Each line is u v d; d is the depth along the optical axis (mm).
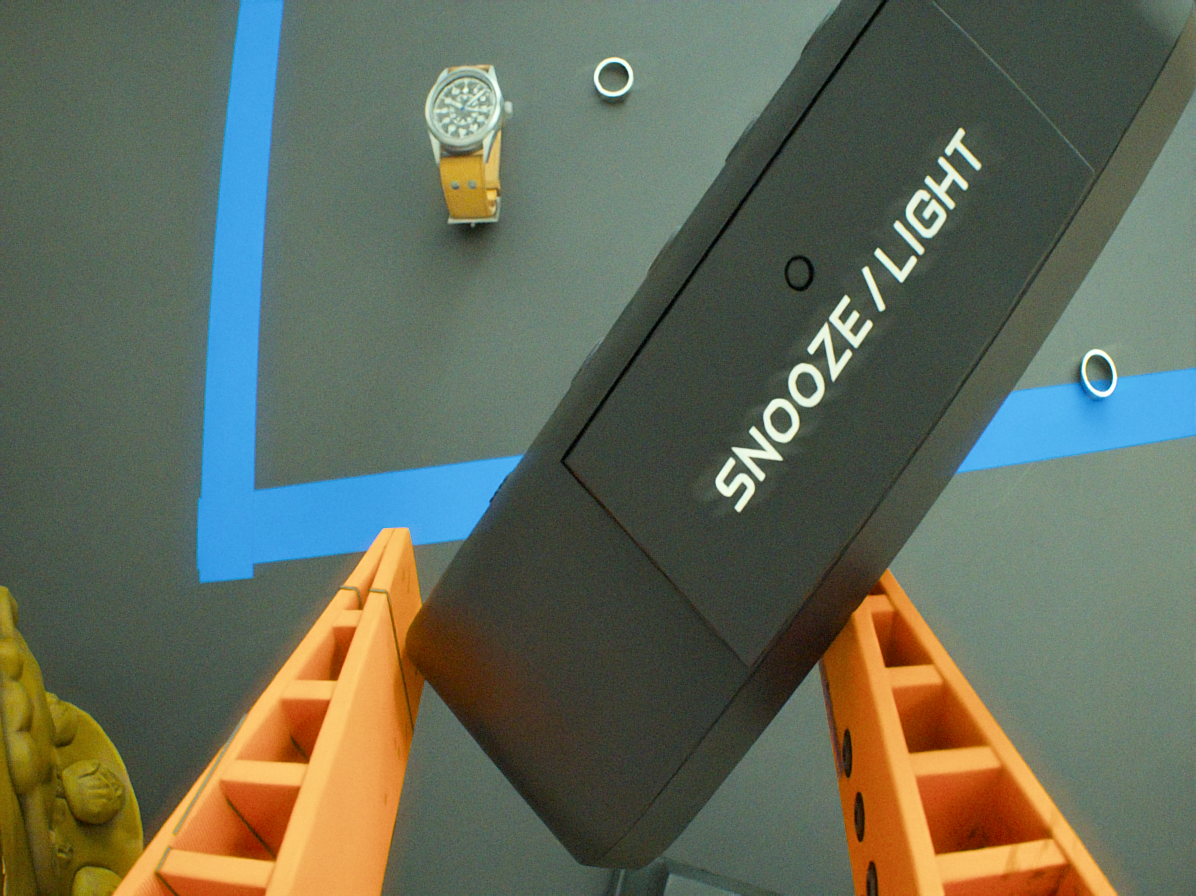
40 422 512
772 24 548
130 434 506
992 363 103
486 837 443
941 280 99
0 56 593
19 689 256
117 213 544
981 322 98
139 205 544
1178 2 96
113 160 555
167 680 470
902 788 88
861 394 101
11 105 578
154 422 507
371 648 112
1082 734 437
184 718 464
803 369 103
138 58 576
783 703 112
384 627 117
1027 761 436
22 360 524
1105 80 97
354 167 539
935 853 94
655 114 536
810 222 102
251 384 508
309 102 553
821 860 432
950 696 99
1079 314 492
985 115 98
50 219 548
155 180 548
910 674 101
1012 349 103
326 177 539
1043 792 85
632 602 109
